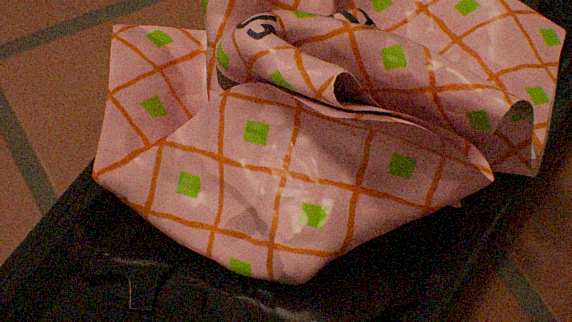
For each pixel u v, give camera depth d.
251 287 0.580
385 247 0.597
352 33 0.563
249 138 0.573
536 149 0.608
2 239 0.612
